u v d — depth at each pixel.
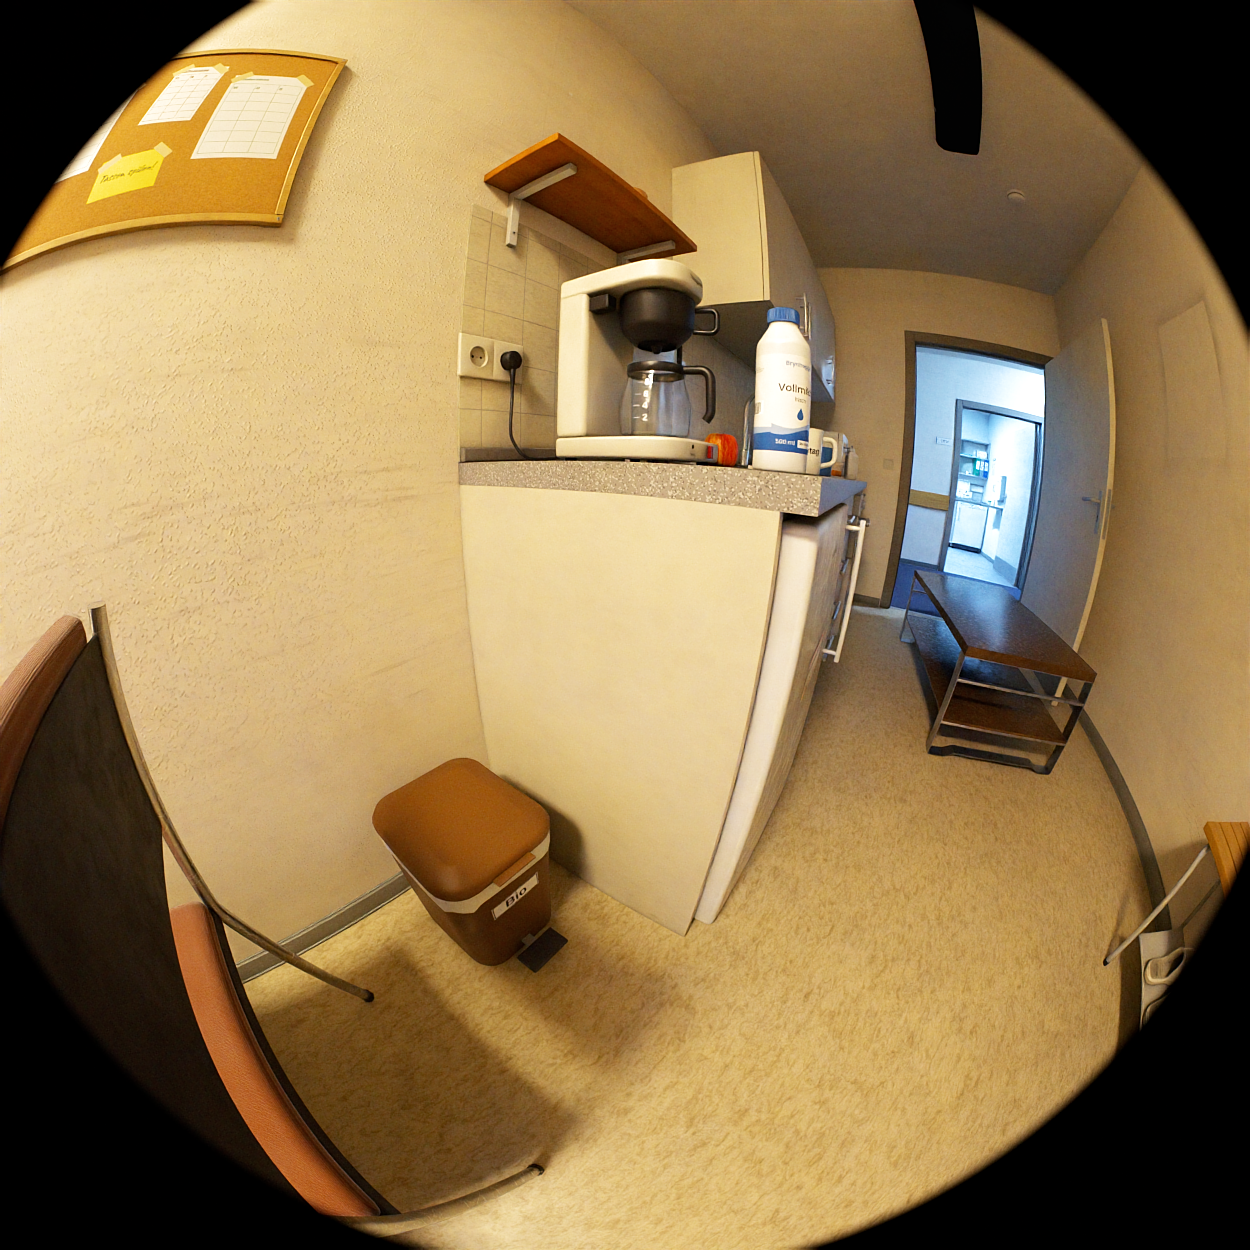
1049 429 1.529
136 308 0.184
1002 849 0.672
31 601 0.138
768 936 0.642
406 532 0.642
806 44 0.381
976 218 0.982
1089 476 1.065
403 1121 0.203
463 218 0.533
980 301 1.609
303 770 0.531
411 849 0.509
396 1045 0.359
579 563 0.576
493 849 0.532
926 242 1.437
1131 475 0.791
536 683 0.704
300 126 0.213
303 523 0.491
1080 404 1.067
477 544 0.711
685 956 0.618
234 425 0.370
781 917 0.684
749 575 0.435
